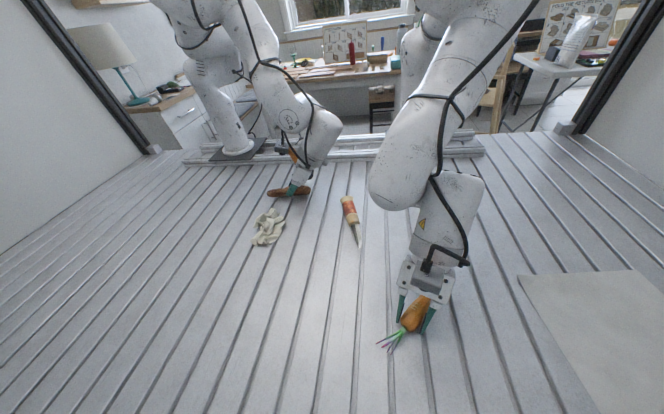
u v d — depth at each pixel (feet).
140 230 2.205
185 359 1.314
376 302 1.425
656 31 1.873
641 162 1.975
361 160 2.638
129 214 2.419
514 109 8.684
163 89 5.683
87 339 1.470
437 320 1.308
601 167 2.090
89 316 1.589
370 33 9.379
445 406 1.040
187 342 1.382
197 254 1.892
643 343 1.120
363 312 1.390
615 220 1.672
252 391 1.166
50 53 2.514
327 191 2.308
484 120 8.750
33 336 1.529
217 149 3.259
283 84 1.501
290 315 1.429
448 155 2.461
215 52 2.147
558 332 1.195
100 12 5.025
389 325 1.355
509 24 0.863
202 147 3.265
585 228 1.638
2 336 1.556
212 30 2.008
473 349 1.186
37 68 2.419
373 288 1.495
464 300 1.371
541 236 1.656
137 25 5.790
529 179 2.085
